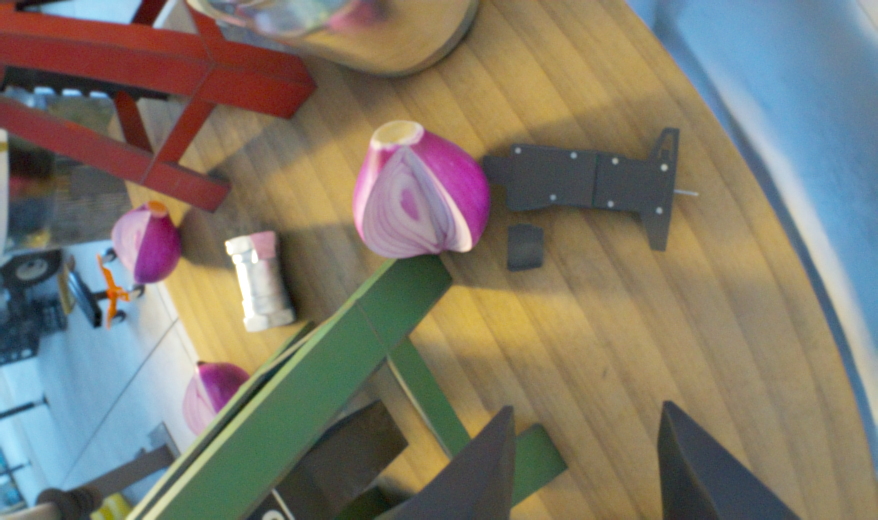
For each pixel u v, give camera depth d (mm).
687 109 195
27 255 1801
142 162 272
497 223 250
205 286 378
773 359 192
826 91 272
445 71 248
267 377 277
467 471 56
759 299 192
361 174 208
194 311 393
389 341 213
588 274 232
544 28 219
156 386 1708
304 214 311
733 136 623
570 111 222
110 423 2103
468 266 262
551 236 238
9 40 149
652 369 223
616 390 234
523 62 228
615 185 204
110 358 1917
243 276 299
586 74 215
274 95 279
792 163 441
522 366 257
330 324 207
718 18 391
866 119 233
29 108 190
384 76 254
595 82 213
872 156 251
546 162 217
